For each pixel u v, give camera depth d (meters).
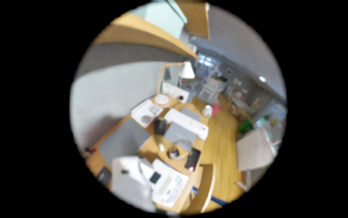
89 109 0.145
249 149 0.756
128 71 0.282
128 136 0.296
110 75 0.197
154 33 0.090
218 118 1.866
